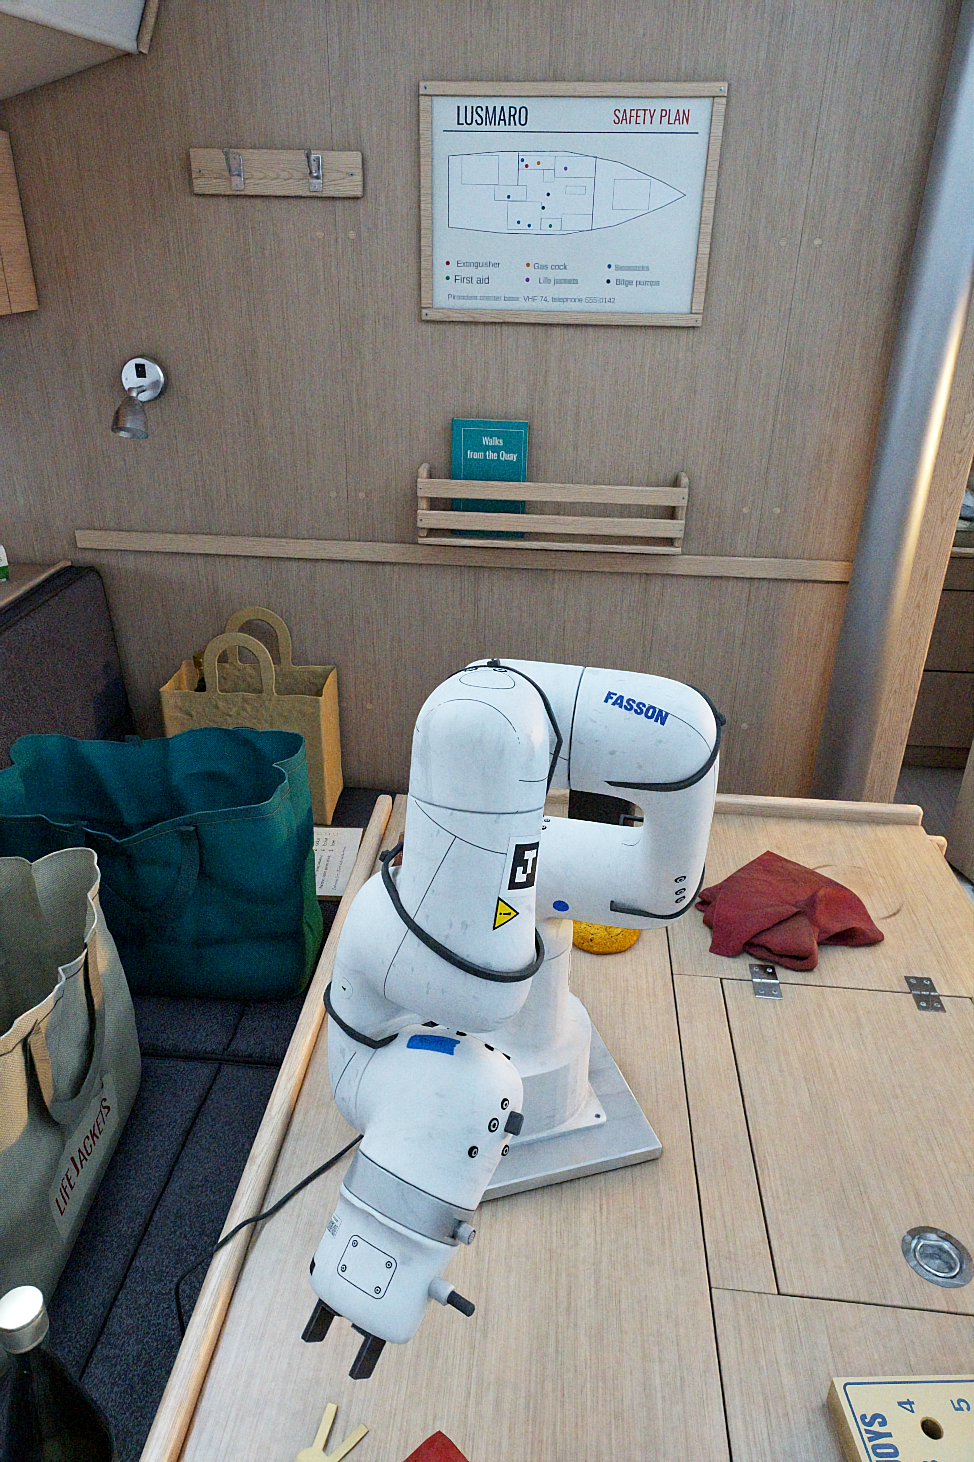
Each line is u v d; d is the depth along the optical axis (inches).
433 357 64.99
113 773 59.06
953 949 45.49
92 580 71.53
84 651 69.78
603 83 57.40
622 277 61.81
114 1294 41.29
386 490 69.03
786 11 55.63
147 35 58.42
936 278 56.64
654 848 27.59
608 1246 32.08
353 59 58.38
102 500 71.22
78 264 64.56
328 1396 28.00
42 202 63.20
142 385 66.59
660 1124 36.39
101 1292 41.43
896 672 70.86
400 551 70.46
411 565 71.20
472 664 26.00
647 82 57.22
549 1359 28.94
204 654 68.64
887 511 62.40
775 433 65.12
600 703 24.49
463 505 67.76
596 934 45.16
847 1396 27.29
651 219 60.33
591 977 43.36
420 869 22.38
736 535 68.20
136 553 72.71
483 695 22.01
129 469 70.06
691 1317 30.09
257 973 55.86
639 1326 29.83
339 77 58.82
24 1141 38.01
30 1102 38.55
